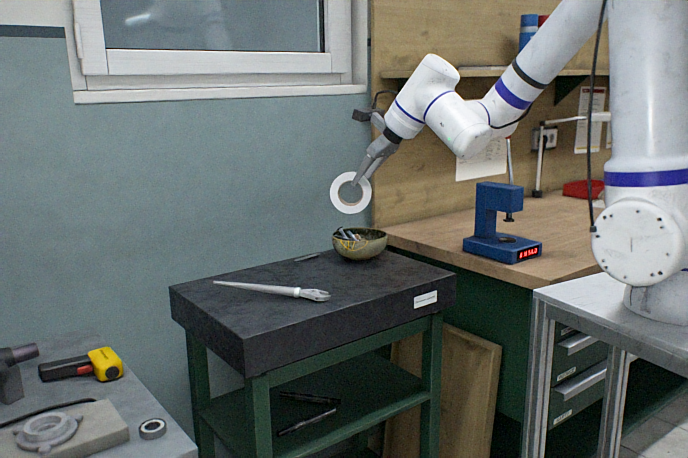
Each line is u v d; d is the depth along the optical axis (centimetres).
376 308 137.9
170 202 156.9
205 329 131.9
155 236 156.1
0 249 134.2
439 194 215.6
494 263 161.0
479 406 175.3
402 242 189.1
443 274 152.7
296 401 157.1
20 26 128.1
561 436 203.5
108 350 125.8
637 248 102.7
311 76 185.3
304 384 165.8
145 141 149.6
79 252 145.0
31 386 119.3
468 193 225.6
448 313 186.3
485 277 171.5
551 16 126.8
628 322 118.3
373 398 158.0
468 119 132.0
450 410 185.0
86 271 146.9
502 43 220.8
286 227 181.3
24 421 107.0
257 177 171.6
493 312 171.3
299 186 181.3
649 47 98.0
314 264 162.6
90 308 149.3
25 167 134.1
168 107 151.6
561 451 195.3
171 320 163.7
